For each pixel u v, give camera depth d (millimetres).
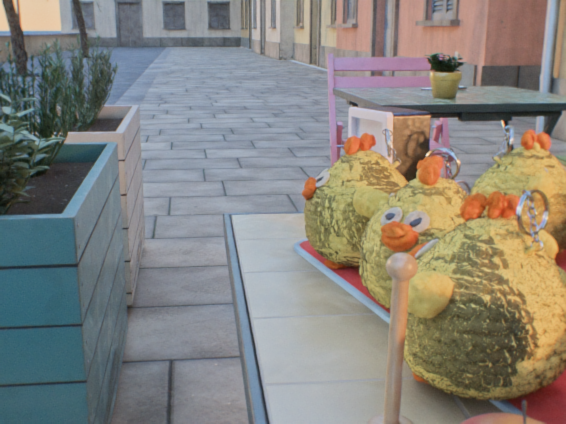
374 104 2004
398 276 298
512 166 597
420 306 349
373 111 695
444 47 8526
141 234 2753
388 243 460
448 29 8379
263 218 768
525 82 7493
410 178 683
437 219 460
